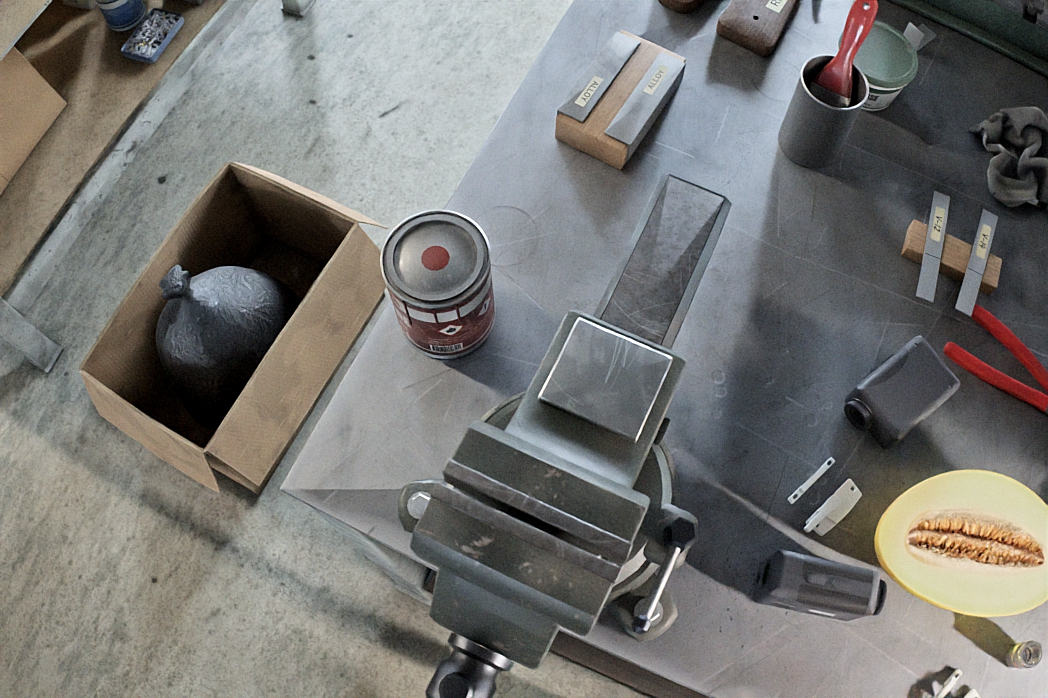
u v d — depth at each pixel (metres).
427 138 2.103
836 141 0.993
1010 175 1.035
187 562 1.703
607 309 0.801
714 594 0.846
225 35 2.030
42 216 1.795
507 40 2.224
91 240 2.019
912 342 0.902
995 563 0.778
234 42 2.258
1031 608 0.752
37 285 1.757
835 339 0.954
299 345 1.584
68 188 1.822
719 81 1.103
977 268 0.959
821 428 0.912
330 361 1.658
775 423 0.917
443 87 2.166
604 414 0.732
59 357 1.895
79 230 1.825
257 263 1.972
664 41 1.132
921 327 0.956
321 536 1.723
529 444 0.670
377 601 1.668
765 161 1.051
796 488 0.887
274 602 1.669
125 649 1.628
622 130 1.018
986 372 0.915
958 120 1.076
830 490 0.885
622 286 0.810
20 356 1.899
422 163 2.074
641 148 1.062
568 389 0.742
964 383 0.927
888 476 0.888
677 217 0.839
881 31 1.045
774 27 1.110
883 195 1.029
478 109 2.134
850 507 0.865
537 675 1.603
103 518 1.741
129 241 2.014
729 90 1.097
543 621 0.646
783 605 0.812
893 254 0.995
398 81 2.178
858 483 0.886
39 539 1.722
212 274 1.552
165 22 1.981
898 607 0.830
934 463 0.891
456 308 0.846
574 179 1.046
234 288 1.559
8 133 1.802
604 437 0.733
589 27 1.144
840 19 1.148
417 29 2.249
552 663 1.612
